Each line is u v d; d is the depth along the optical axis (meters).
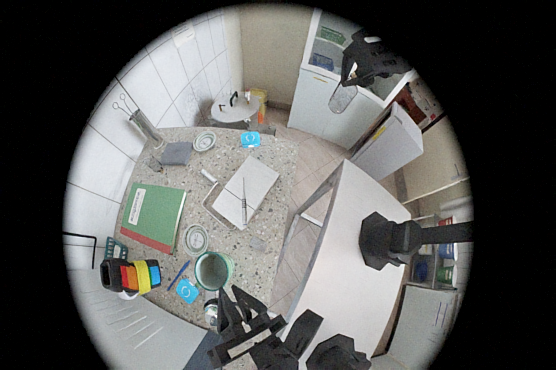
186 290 0.355
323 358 0.327
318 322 0.126
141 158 0.429
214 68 0.644
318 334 0.364
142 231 0.368
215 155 0.445
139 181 0.414
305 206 0.990
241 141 0.435
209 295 0.368
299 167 1.446
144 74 0.242
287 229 1.339
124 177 0.381
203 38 0.374
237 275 0.394
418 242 0.233
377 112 0.843
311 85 0.878
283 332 0.362
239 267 0.398
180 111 0.577
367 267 0.405
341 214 0.425
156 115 0.427
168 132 0.454
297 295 0.413
